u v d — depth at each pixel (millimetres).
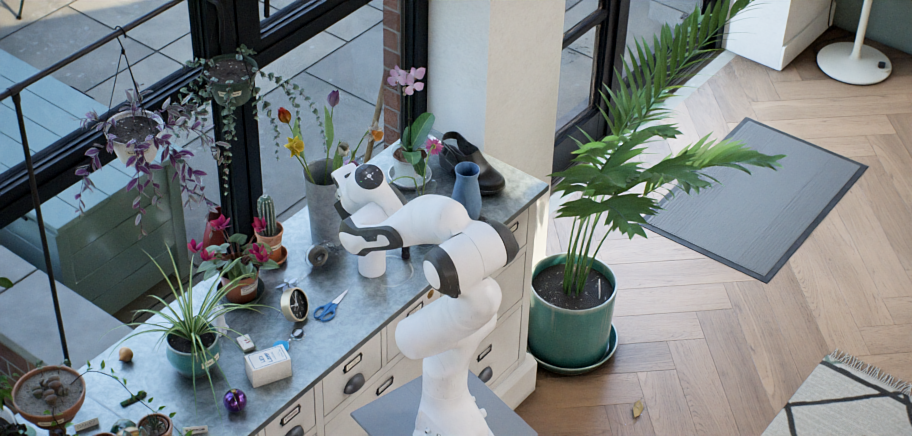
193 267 5470
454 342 3445
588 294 5036
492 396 3827
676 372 5112
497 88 4600
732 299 5409
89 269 4992
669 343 5222
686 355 5178
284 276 4121
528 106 4815
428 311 3452
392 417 3762
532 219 4544
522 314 4770
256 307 4021
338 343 3921
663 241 5654
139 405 3731
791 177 5972
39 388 3457
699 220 5745
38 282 4693
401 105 4455
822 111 6350
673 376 5097
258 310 4012
